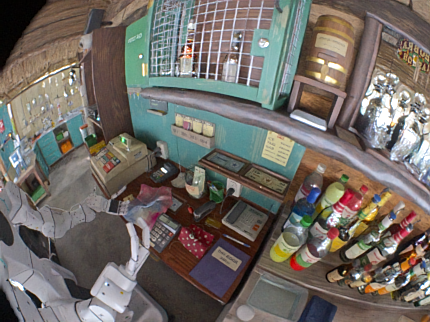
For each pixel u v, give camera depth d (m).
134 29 0.376
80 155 2.187
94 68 0.507
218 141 0.721
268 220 0.823
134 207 0.699
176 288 1.110
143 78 0.539
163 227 0.664
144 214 0.690
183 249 0.623
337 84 0.309
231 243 0.691
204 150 0.800
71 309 0.112
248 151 0.672
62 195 1.370
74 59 1.279
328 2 0.216
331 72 0.285
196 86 0.378
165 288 1.081
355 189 0.554
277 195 0.568
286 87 0.445
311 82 0.326
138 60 0.486
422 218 0.390
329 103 0.447
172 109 0.743
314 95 0.458
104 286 0.193
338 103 0.324
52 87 1.082
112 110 0.832
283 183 0.619
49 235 0.251
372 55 0.249
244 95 0.337
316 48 0.266
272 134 0.572
